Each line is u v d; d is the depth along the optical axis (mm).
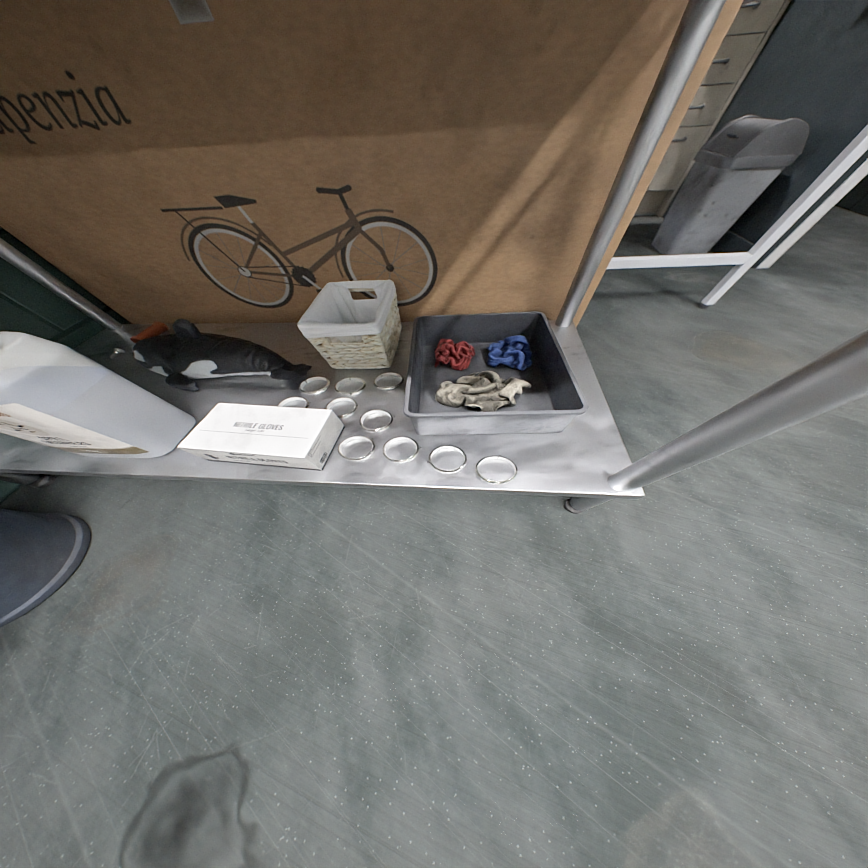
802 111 1045
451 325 619
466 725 390
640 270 1297
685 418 721
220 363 579
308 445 417
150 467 481
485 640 449
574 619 461
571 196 503
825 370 173
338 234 586
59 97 428
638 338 955
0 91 426
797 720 378
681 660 422
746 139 1008
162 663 451
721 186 1105
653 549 524
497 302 715
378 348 561
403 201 526
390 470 453
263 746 387
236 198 537
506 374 589
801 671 408
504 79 387
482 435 490
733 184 1097
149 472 474
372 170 486
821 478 598
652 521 557
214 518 608
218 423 455
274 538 573
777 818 329
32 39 380
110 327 796
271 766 375
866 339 156
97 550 576
